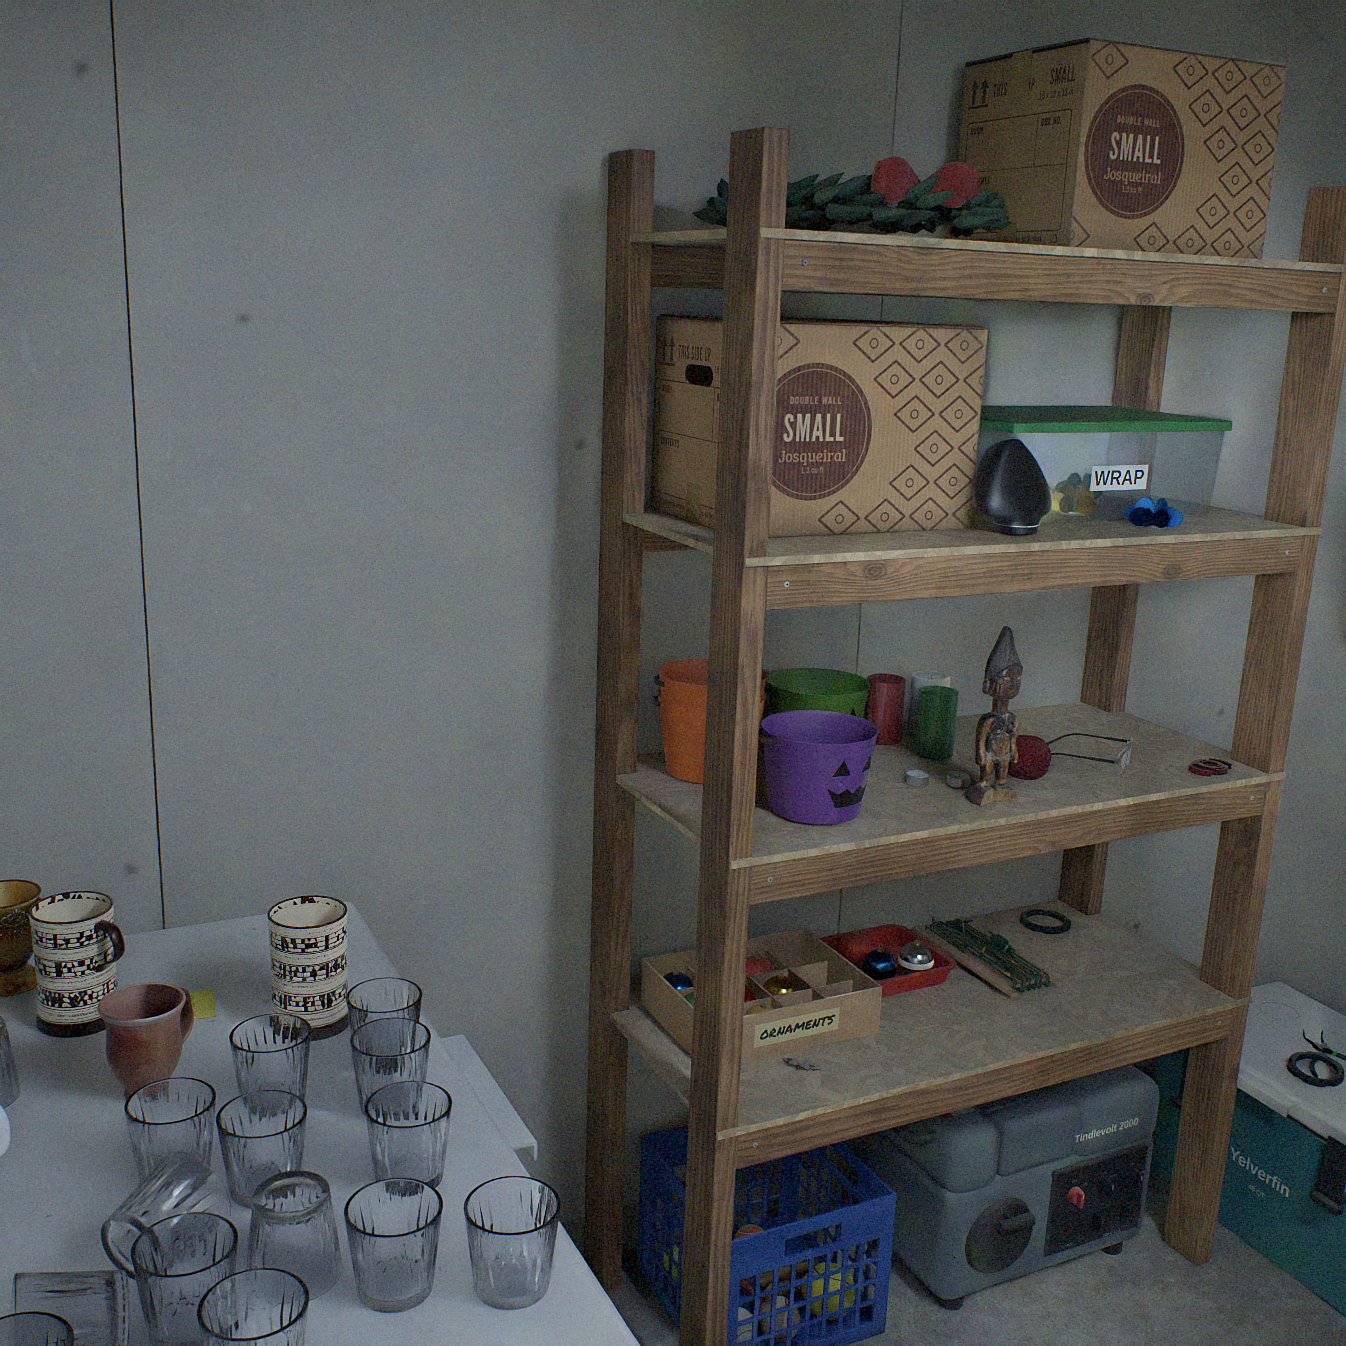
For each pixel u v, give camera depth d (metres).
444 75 2.046
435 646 2.247
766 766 2.187
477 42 2.055
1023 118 2.246
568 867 2.451
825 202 1.931
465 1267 1.364
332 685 2.188
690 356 2.133
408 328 2.109
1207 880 3.196
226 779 2.150
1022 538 2.144
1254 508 2.982
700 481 2.135
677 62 2.195
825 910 2.726
